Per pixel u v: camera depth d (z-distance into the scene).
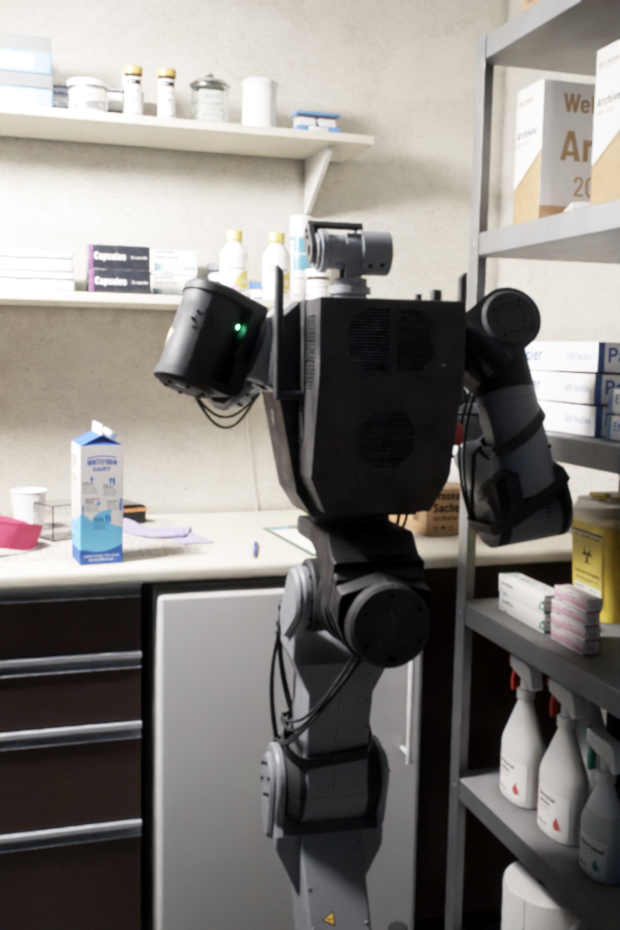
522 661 1.872
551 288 2.384
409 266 2.569
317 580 1.429
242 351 1.385
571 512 1.472
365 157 2.502
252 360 1.383
